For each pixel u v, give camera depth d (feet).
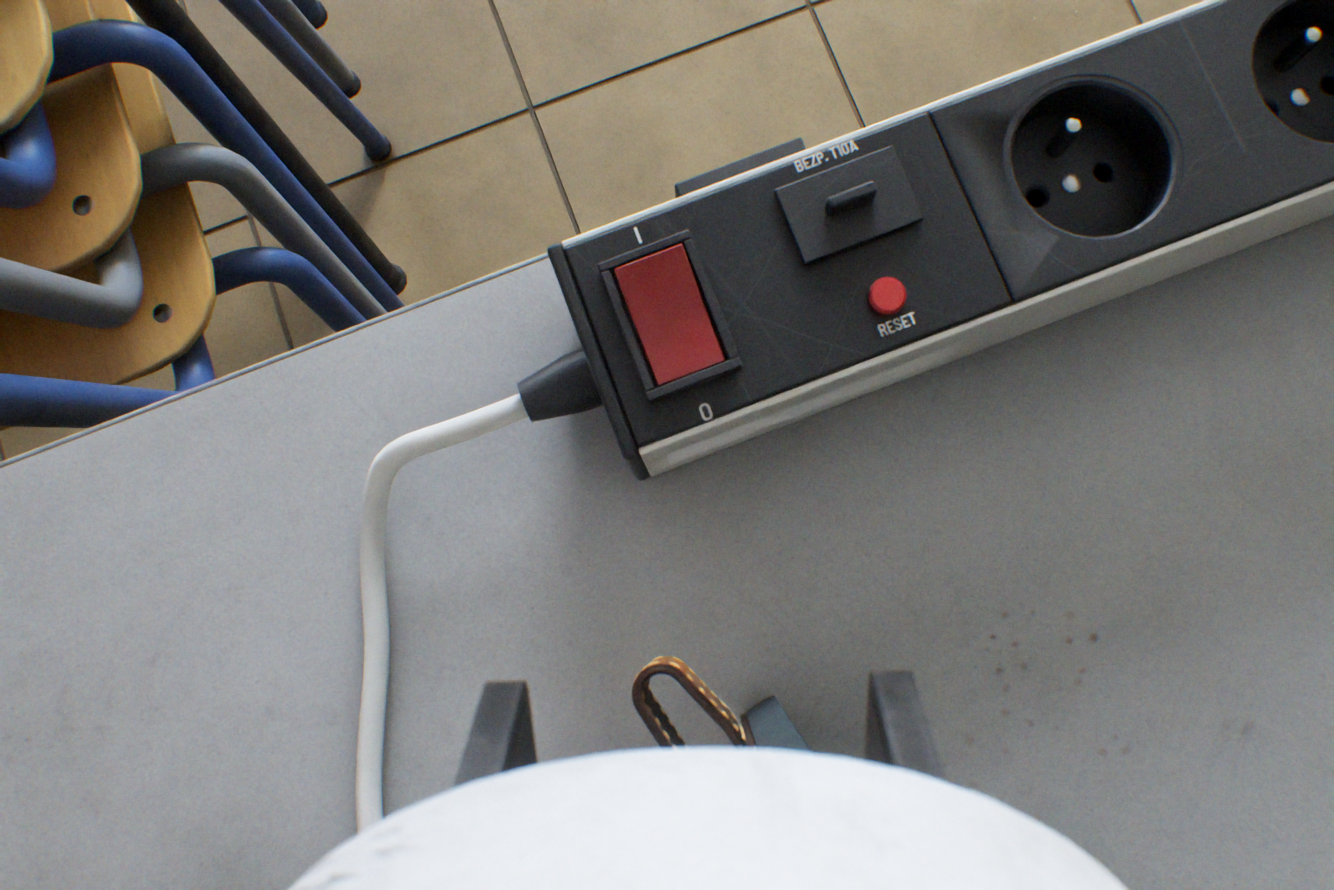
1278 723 0.868
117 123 1.777
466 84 3.587
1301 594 0.883
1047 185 0.836
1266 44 0.848
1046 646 0.883
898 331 0.771
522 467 0.920
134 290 1.752
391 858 0.212
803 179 0.782
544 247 3.490
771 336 0.773
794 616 0.894
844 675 0.885
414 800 0.881
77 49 1.716
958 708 0.878
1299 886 0.848
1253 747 0.866
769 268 0.781
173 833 0.883
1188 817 0.859
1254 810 0.858
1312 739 0.865
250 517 0.921
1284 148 0.782
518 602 0.903
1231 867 0.852
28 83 1.593
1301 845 0.853
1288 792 0.859
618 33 3.598
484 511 0.916
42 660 0.908
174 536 0.921
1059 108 0.836
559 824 0.205
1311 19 0.837
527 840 0.202
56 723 0.900
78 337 1.914
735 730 0.638
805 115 3.531
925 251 0.779
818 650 0.889
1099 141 0.840
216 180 1.935
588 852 0.195
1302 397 0.908
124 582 0.916
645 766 0.223
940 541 0.899
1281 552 0.889
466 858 0.202
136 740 0.895
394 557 0.912
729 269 0.782
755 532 0.906
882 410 0.918
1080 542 0.895
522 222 3.506
